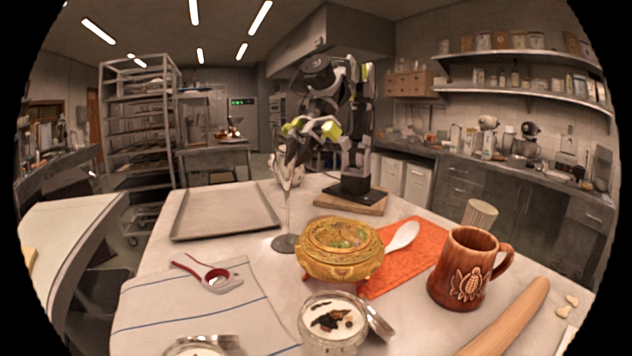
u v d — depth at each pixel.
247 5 2.230
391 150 2.754
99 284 0.574
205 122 1.691
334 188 0.739
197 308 0.275
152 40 2.764
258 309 0.289
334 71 0.427
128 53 2.972
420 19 2.290
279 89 5.285
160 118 5.294
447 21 1.967
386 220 0.573
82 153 2.141
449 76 2.125
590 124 0.838
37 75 0.997
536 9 0.988
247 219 0.568
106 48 2.391
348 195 0.678
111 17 1.544
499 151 1.739
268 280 0.355
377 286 0.336
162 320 0.239
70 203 0.490
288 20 2.808
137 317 0.228
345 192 0.693
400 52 2.721
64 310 0.165
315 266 0.289
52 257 0.231
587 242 0.870
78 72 2.402
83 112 2.714
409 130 2.828
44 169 1.189
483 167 1.381
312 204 0.676
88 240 0.352
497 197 1.291
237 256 0.415
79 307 0.515
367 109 0.633
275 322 0.269
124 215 2.204
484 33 1.512
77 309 0.503
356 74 0.470
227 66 5.684
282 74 5.102
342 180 0.692
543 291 0.207
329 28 2.341
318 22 2.450
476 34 1.599
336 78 0.415
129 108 4.244
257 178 3.842
